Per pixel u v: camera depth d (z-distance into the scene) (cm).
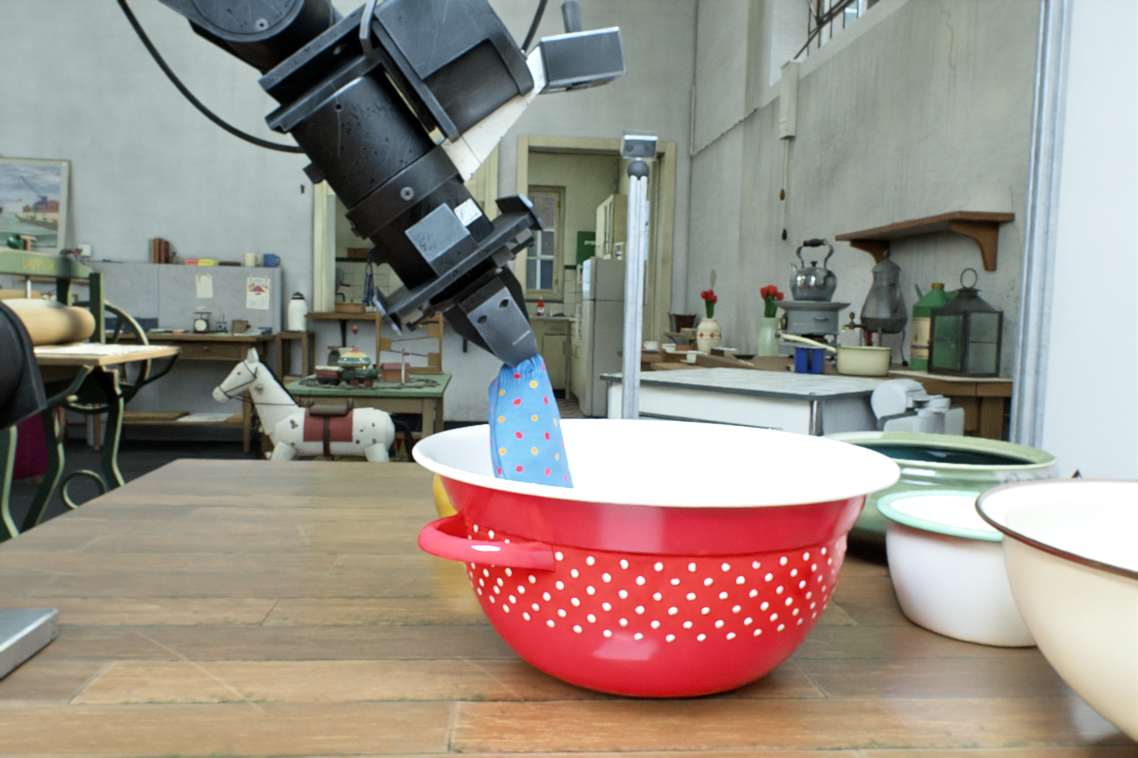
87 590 63.0
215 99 629.1
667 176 661.2
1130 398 104.8
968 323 237.6
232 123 631.4
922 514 67.2
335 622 58.1
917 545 58.6
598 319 813.2
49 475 264.0
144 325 594.4
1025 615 43.5
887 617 62.2
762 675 47.5
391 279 1030.3
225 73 628.4
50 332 234.5
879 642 57.4
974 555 55.9
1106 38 110.4
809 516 42.8
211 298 627.8
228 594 63.0
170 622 57.2
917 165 312.6
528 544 43.1
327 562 71.4
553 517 42.2
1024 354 120.8
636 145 111.5
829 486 56.0
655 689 45.3
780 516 41.8
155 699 46.2
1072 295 115.8
